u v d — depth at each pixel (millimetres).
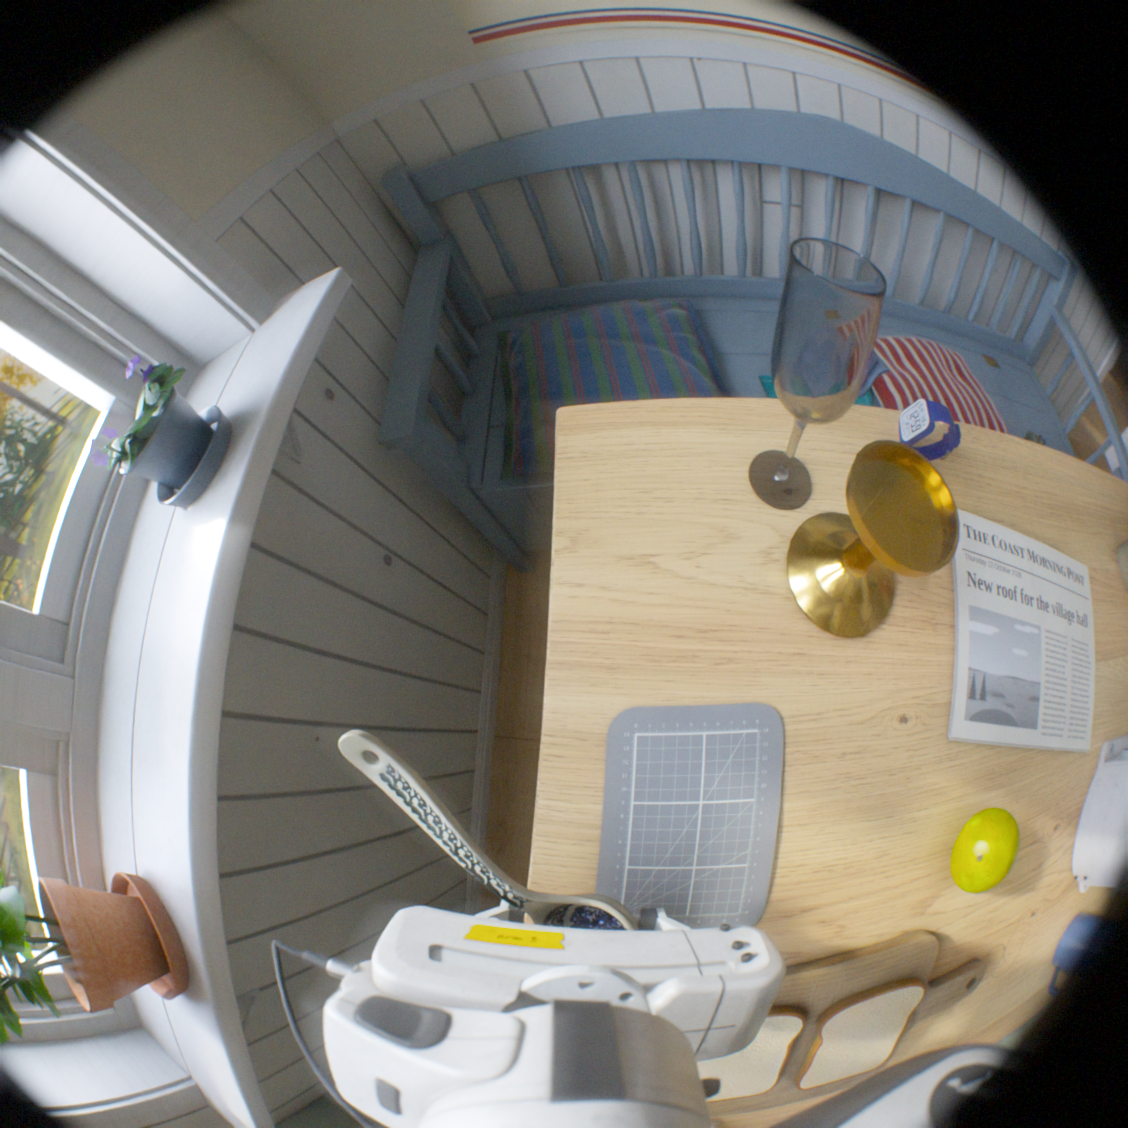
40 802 249
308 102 304
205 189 249
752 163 383
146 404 261
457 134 438
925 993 117
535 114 387
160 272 267
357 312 584
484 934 180
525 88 328
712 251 637
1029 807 133
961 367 427
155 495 376
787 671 273
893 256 420
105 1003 120
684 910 251
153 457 269
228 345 412
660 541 331
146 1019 223
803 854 232
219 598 288
